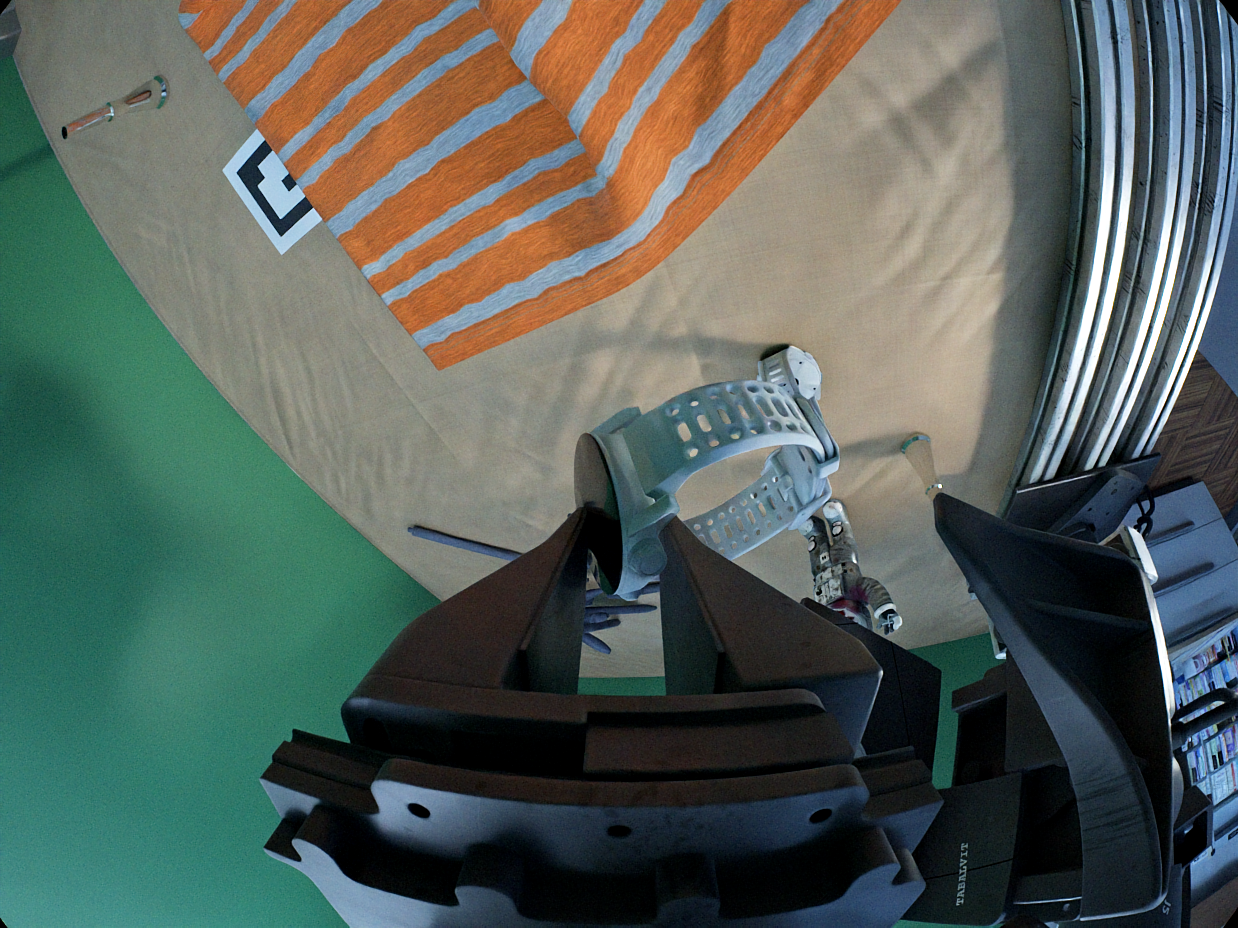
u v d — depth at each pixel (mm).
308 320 304
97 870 115
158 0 96
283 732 362
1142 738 52
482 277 272
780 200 220
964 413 305
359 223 244
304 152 204
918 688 143
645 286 270
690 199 225
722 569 87
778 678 53
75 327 213
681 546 99
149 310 289
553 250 255
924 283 238
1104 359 233
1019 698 107
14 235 132
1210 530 955
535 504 445
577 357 315
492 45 167
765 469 149
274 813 313
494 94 188
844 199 212
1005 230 198
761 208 225
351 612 496
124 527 257
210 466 354
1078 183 152
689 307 278
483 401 353
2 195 106
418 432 387
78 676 182
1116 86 91
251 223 241
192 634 302
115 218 216
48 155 141
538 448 387
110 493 248
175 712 260
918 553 449
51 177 153
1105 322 190
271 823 304
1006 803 87
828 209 218
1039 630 79
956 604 536
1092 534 304
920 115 166
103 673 205
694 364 309
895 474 364
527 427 370
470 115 196
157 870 168
